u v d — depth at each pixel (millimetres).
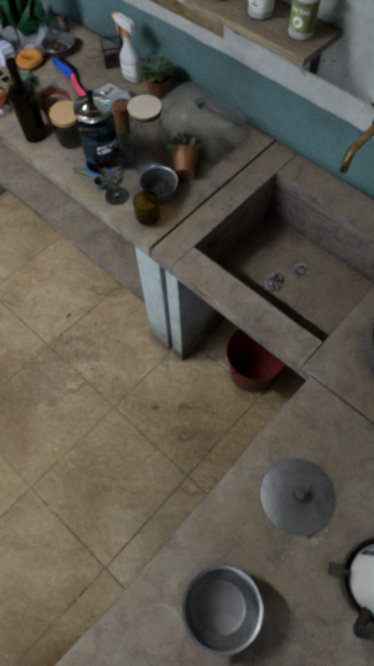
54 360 2238
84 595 1818
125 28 1625
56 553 1883
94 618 1784
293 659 1006
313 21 1159
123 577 1844
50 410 2134
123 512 1946
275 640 1022
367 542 1086
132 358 2238
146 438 2075
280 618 1040
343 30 1223
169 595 1062
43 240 2536
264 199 1664
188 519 1131
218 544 1107
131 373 2206
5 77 1773
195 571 1083
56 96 1645
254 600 1027
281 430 1220
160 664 1005
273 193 1676
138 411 2128
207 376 2196
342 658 1005
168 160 1622
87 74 1820
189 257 1452
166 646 1019
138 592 1066
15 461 2039
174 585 1071
